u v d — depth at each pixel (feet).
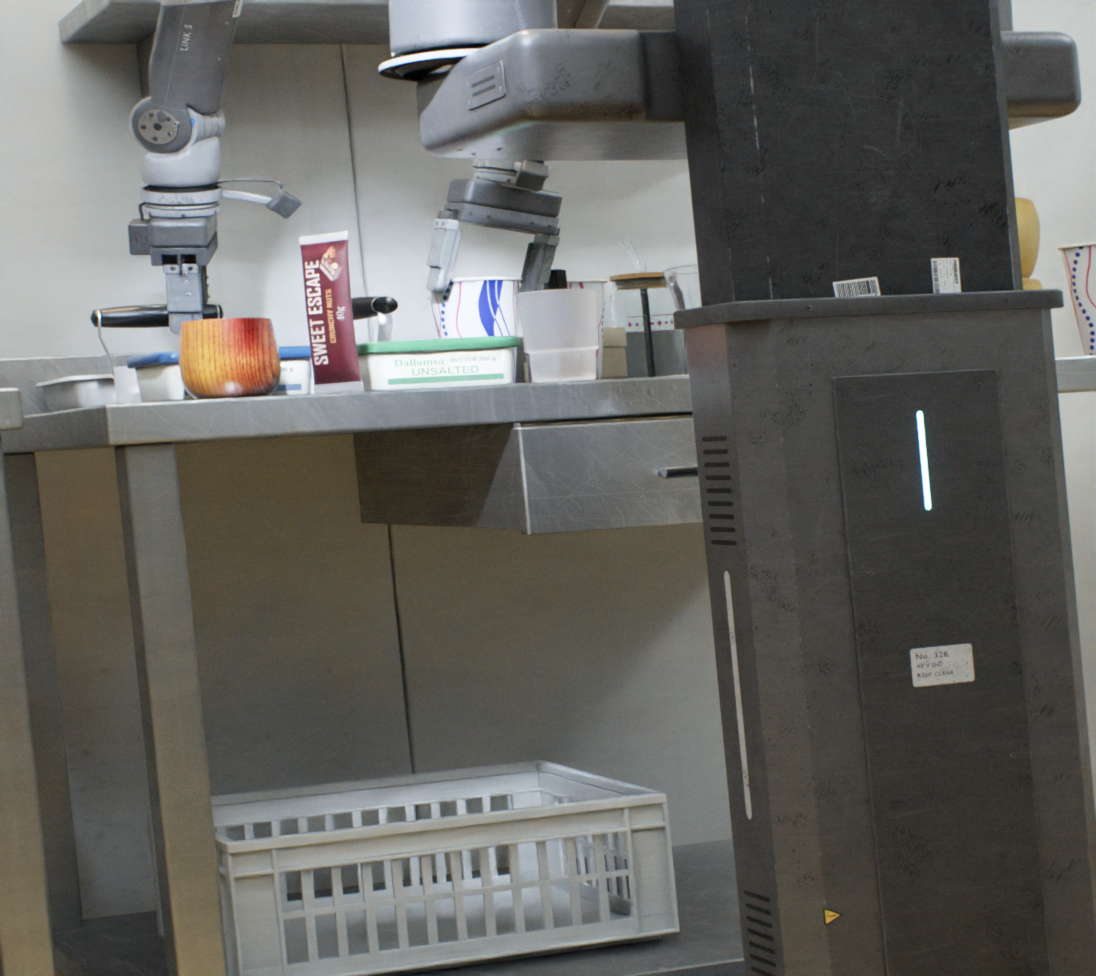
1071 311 9.991
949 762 5.513
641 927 7.436
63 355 8.538
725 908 7.903
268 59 8.802
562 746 9.196
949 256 5.580
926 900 5.491
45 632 8.170
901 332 5.481
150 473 6.368
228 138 8.749
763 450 5.393
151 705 6.373
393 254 8.966
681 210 9.376
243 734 8.762
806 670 5.395
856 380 5.433
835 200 5.478
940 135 5.573
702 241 5.568
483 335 7.640
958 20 5.590
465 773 8.220
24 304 8.491
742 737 5.529
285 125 8.823
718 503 5.522
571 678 9.210
